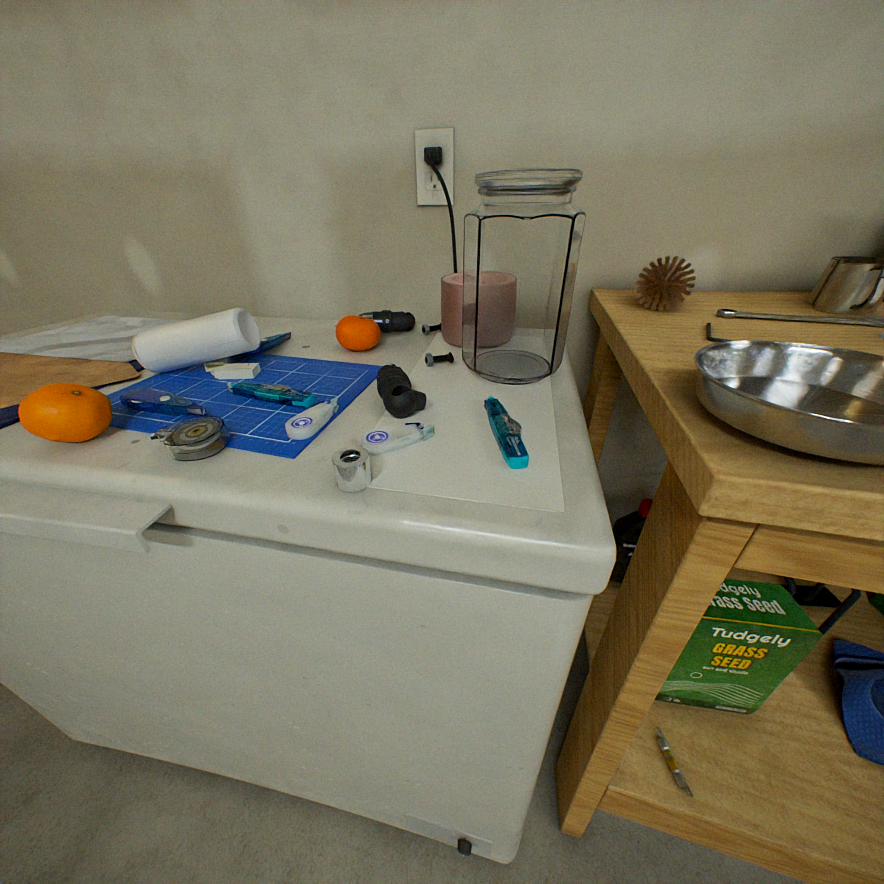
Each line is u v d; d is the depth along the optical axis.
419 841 0.726
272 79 0.662
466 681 0.388
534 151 0.635
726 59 0.545
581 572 0.265
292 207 0.762
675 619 0.373
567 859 0.709
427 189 0.691
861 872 0.539
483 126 0.632
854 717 0.662
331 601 0.362
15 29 0.715
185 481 0.323
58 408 0.346
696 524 0.316
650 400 0.364
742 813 0.575
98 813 0.781
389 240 0.756
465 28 0.579
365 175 0.705
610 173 0.629
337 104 0.659
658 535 0.388
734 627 0.555
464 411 0.415
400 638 0.371
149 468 0.338
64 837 0.758
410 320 0.646
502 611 0.314
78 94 0.745
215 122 0.715
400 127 0.656
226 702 0.566
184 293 0.919
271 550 0.338
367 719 0.493
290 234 0.791
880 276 0.494
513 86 0.600
